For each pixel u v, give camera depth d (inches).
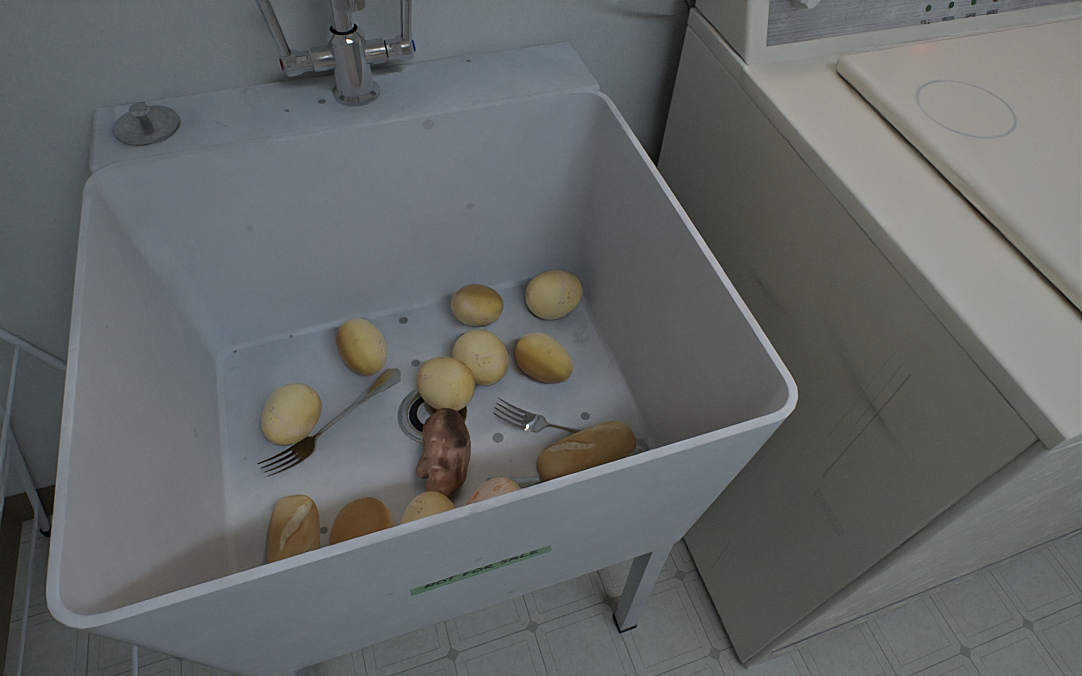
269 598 20.04
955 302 22.80
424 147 32.17
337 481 32.98
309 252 34.46
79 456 20.71
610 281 36.46
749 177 32.57
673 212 28.30
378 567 20.99
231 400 35.36
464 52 34.29
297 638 24.66
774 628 41.57
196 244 31.90
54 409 44.32
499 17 33.43
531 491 20.26
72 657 46.99
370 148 31.24
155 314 30.01
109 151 28.43
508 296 40.55
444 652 48.42
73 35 27.85
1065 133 27.48
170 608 18.07
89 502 20.54
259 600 19.89
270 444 33.97
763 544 40.35
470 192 35.07
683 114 37.23
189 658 22.53
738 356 25.74
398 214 34.57
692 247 27.39
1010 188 25.15
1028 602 52.66
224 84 31.49
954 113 27.91
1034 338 22.03
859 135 28.19
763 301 34.05
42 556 50.96
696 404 29.83
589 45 36.37
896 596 41.80
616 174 32.93
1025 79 29.80
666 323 31.05
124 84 30.01
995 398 21.96
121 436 23.72
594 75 37.99
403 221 35.01
